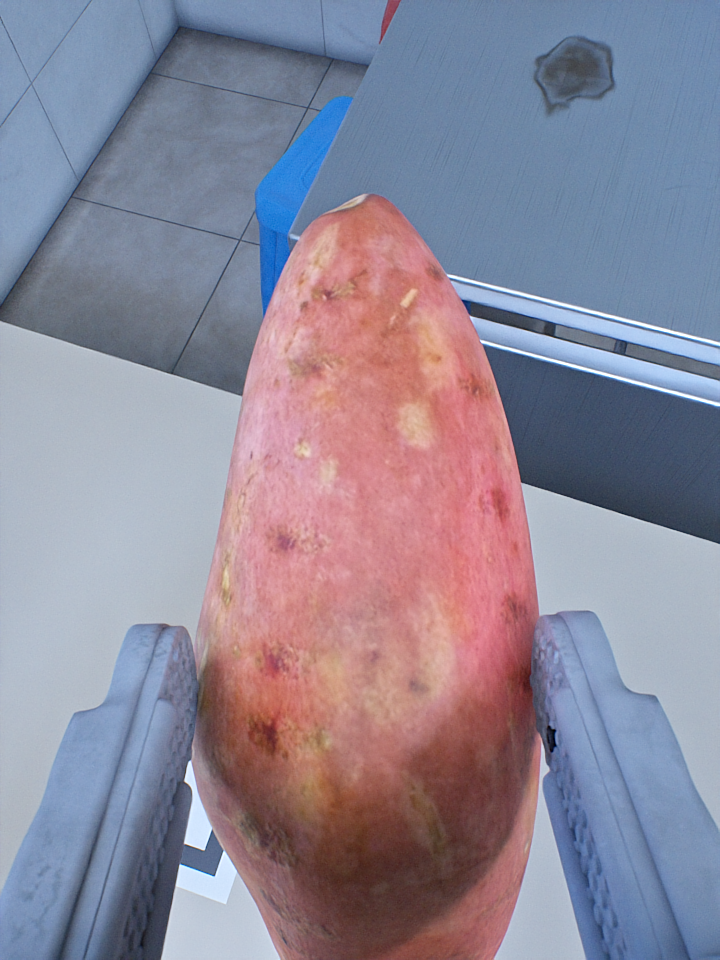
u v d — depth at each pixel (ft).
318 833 0.485
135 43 5.731
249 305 5.081
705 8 2.465
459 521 0.509
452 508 0.508
